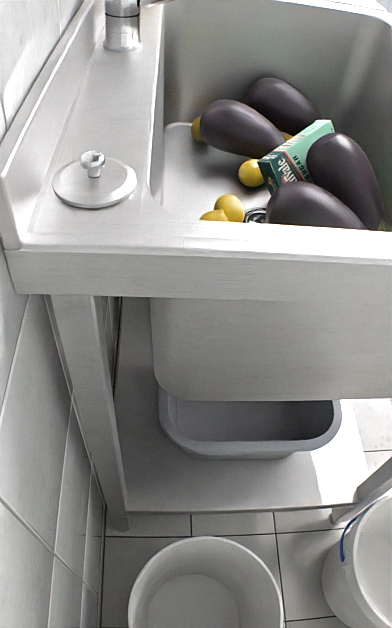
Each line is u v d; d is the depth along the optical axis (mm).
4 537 308
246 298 356
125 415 985
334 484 920
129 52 557
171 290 345
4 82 287
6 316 325
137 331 1134
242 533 1025
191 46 906
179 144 979
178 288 344
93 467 819
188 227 335
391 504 889
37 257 312
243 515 1054
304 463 947
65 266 321
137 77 504
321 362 515
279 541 1018
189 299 417
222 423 990
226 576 888
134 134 416
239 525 1037
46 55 386
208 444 802
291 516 1060
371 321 454
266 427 992
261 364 513
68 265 320
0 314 312
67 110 427
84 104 450
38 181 340
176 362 512
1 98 287
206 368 515
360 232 352
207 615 895
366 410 1271
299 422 1005
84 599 668
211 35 890
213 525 1033
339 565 854
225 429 981
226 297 354
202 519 1040
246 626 833
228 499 884
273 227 344
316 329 461
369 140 924
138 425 972
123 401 1006
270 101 904
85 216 333
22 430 367
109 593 911
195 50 913
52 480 476
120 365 1066
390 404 1290
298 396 583
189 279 337
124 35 541
